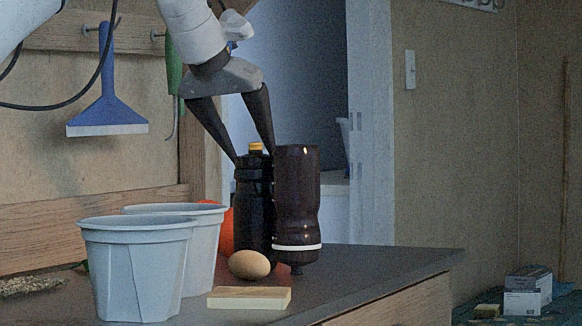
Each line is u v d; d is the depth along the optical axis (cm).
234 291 144.0
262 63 386.4
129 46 202.8
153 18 209.0
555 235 403.0
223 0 215.0
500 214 392.9
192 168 217.7
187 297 151.1
